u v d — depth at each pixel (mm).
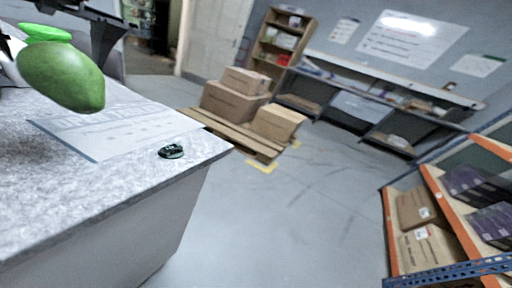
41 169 205
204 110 2049
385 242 1275
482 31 2235
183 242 896
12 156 209
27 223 158
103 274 328
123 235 281
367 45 2812
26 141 232
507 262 649
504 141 1839
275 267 918
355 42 2874
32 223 159
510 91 2169
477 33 2261
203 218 1037
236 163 1571
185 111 1888
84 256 237
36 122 264
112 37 219
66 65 175
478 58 2347
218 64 2863
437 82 2633
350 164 2202
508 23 2120
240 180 1400
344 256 1086
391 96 2968
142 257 441
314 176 1745
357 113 2749
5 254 138
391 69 2813
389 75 2625
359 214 1454
